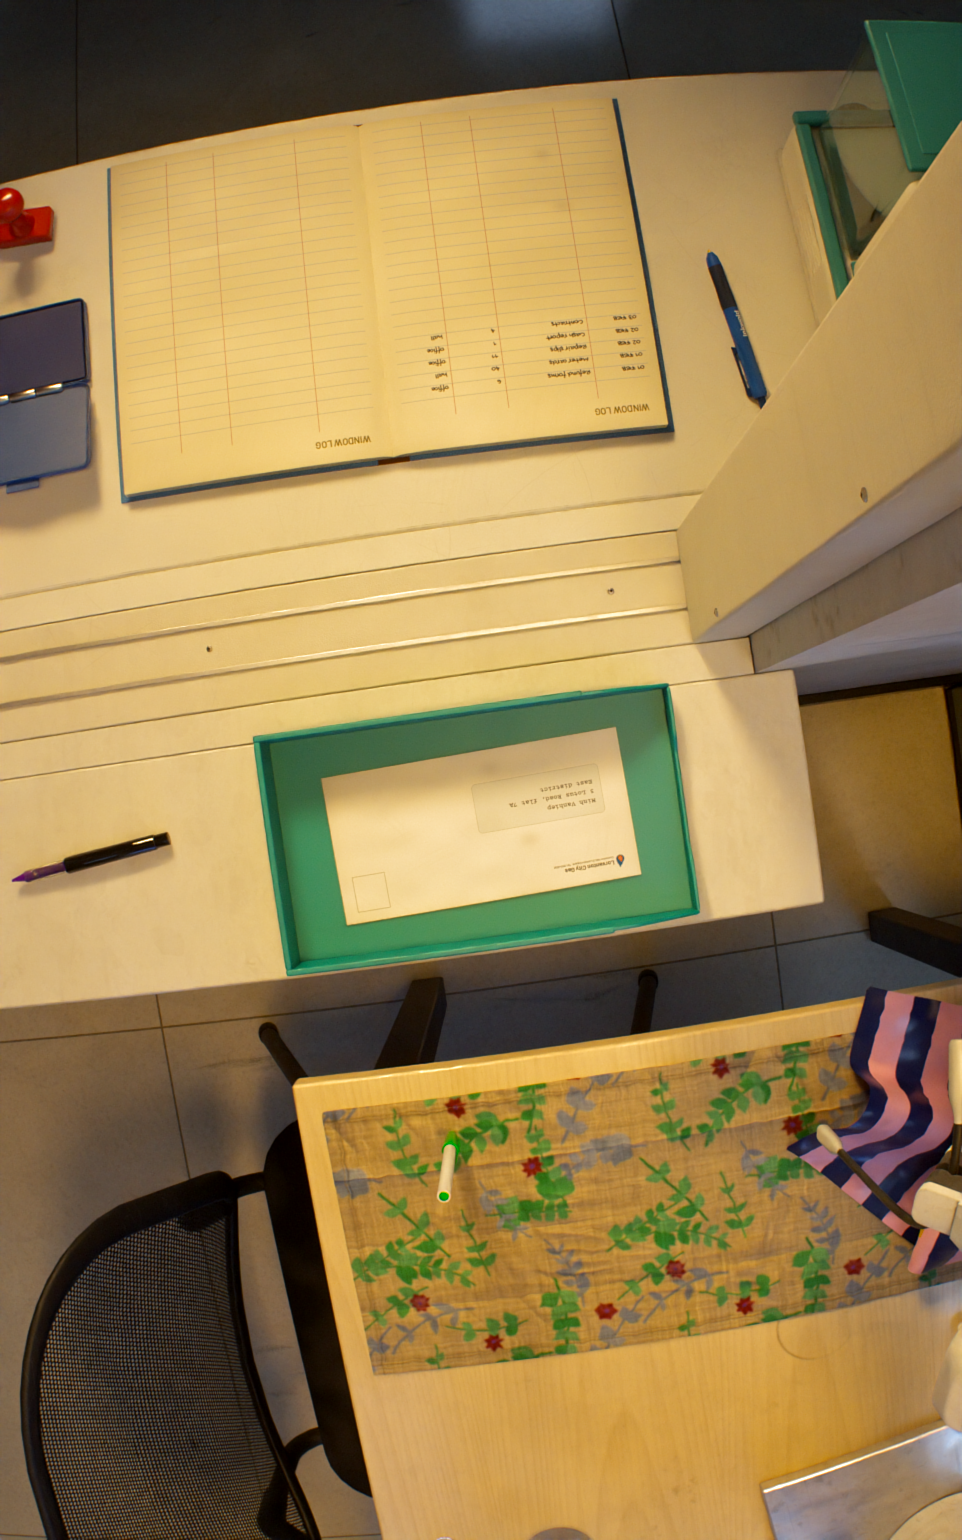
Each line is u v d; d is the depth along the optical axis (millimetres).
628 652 988
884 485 473
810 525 591
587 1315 918
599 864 973
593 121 982
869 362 463
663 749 977
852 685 1494
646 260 989
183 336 978
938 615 678
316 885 975
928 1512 891
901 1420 917
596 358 977
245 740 983
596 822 974
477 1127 921
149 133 1686
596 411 976
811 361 540
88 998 979
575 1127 921
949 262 366
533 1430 917
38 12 1691
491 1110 921
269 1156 1219
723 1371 918
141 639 984
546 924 974
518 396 976
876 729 1669
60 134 1686
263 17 1690
